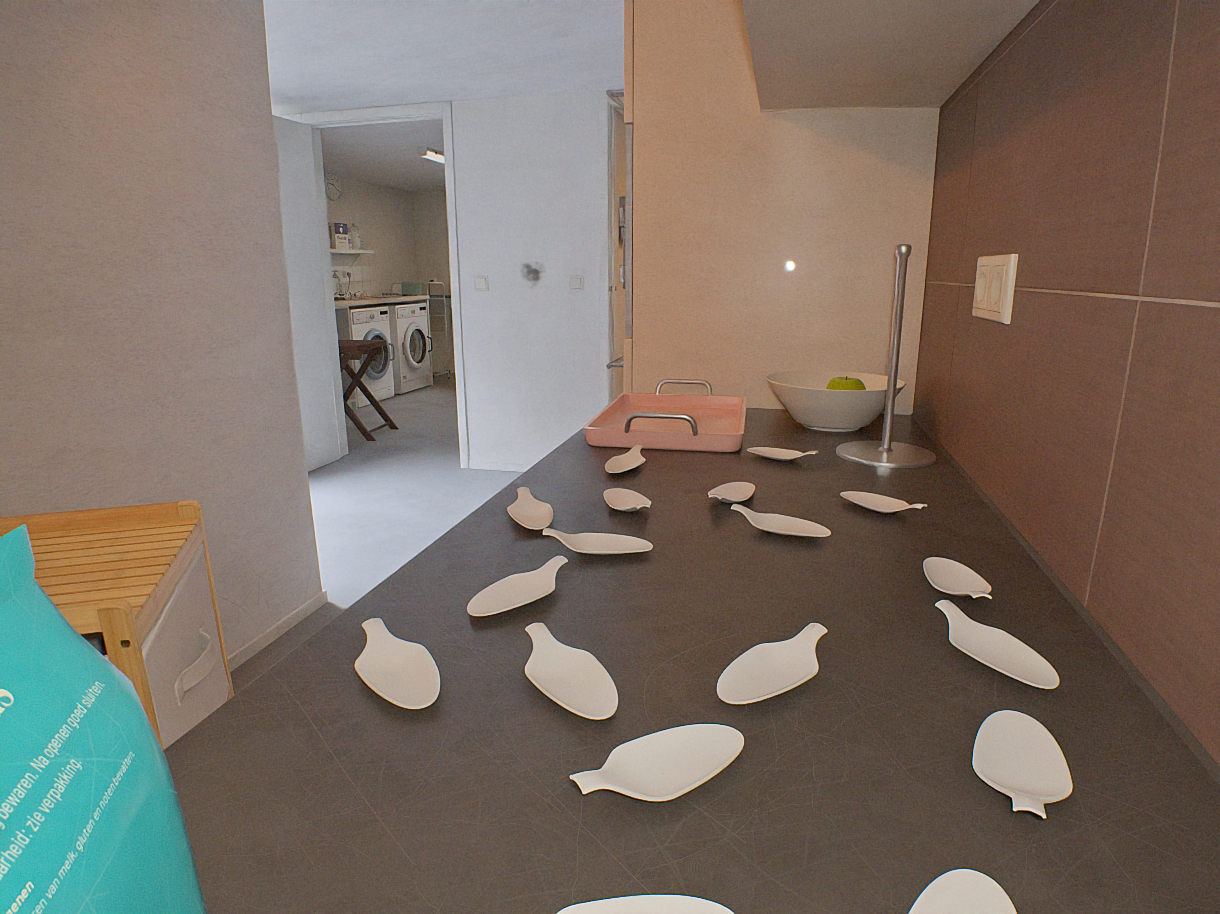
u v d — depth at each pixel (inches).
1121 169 21.78
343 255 263.81
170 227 69.71
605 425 50.11
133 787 7.59
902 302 40.80
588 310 151.96
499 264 153.79
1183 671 17.02
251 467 83.60
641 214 56.78
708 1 51.69
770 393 58.07
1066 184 26.35
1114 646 20.61
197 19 70.41
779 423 52.63
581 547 28.63
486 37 106.83
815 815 14.47
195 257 73.19
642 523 31.74
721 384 58.79
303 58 114.88
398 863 13.23
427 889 12.66
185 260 71.93
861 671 19.84
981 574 26.17
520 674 19.77
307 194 156.23
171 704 28.63
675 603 24.06
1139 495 19.91
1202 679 16.19
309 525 95.10
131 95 63.83
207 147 73.48
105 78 61.00
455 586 25.35
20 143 54.16
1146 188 20.14
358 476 160.83
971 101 41.19
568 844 13.76
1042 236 28.82
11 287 54.57
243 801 14.73
